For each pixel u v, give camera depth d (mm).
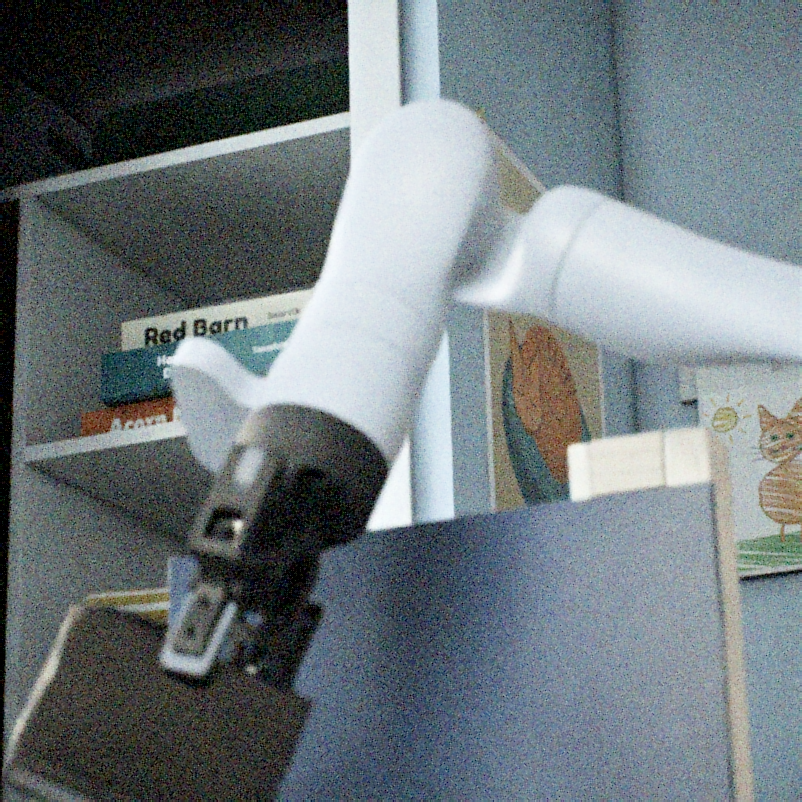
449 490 2341
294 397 1122
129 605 2747
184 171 2887
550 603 1239
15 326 3074
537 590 1244
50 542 2856
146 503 3001
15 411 2855
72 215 3002
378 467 1124
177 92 3426
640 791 1190
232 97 2958
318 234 3081
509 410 2529
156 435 2763
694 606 1207
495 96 2652
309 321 1161
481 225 1220
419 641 1263
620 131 3114
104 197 2953
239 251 3127
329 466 1102
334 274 1177
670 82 3105
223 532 1088
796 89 3029
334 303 1159
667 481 1233
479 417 2443
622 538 1234
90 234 3061
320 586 1297
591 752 1206
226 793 1031
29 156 3092
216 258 3148
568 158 2876
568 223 1176
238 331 2806
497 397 2499
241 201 2976
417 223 1178
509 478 2496
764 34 3070
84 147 3244
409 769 1244
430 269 1173
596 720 1210
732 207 3017
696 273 1149
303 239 3095
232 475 1059
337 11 3353
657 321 1154
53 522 2870
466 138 1196
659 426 2970
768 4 3081
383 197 1187
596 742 1207
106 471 2871
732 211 3015
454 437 2366
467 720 1239
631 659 1212
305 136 2804
